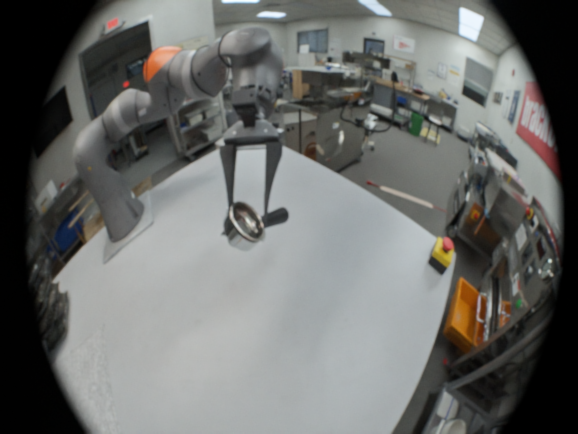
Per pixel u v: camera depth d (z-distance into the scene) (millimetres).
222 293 460
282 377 330
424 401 724
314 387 314
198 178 850
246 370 338
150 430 202
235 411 277
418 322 375
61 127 936
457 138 4017
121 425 175
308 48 6838
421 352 325
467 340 698
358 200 689
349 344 368
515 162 1276
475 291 878
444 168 2597
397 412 251
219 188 776
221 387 308
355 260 516
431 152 3004
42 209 801
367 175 2341
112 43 1933
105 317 361
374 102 4375
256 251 550
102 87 3070
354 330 388
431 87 4396
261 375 332
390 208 655
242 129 325
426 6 2135
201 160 984
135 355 315
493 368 332
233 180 331
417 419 661
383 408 264
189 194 764
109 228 544
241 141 333
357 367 332
